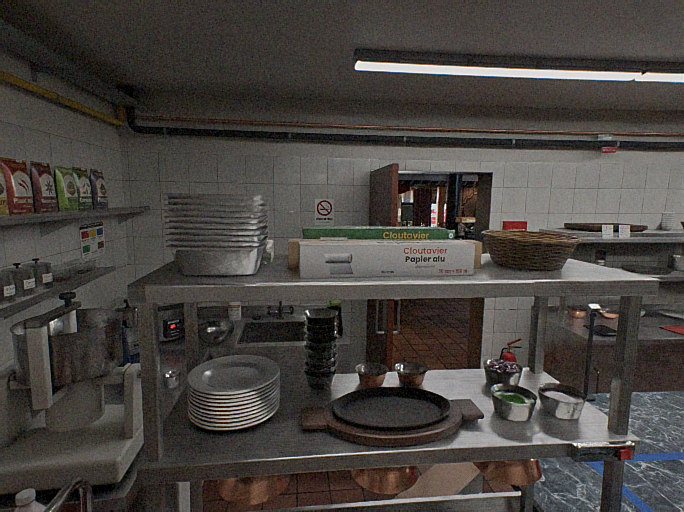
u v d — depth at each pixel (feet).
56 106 7.171
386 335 8.295
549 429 2.792
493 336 11.521
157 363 2.352
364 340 11.080
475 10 5.225
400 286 2.344
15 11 5.610
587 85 8.663
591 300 11.718
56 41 6.643
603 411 6.112
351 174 10.391
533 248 2.685
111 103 9.267
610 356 9.511
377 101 10.168
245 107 9.863
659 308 11.897
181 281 2.278
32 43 5.665
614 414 2.765
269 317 10.506
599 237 10.013
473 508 3.956
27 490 3.219
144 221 9.959
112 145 9.278
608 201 11.340
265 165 10.106
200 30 5.989
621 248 11.592
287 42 6.363
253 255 2.403
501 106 10.608
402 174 28.023
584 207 11.282
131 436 4.766
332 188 10.384
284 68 7.654
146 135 9.694
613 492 2.815
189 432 2.688
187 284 2.223
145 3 5.208
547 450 2.643
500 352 11.618
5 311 4.916
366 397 3.039
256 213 2.347
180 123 9.743
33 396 4.183
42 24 5.996
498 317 11.455
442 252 2.520
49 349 4.265
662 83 8.562
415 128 10.235
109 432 4.878
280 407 3.004
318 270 2.416
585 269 2.858
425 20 5.517
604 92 9.238
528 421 2.882
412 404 2.950
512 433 2.732
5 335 5.900
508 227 10.916
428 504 3.892
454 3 5.041
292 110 10.002
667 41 6.308
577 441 2.668
